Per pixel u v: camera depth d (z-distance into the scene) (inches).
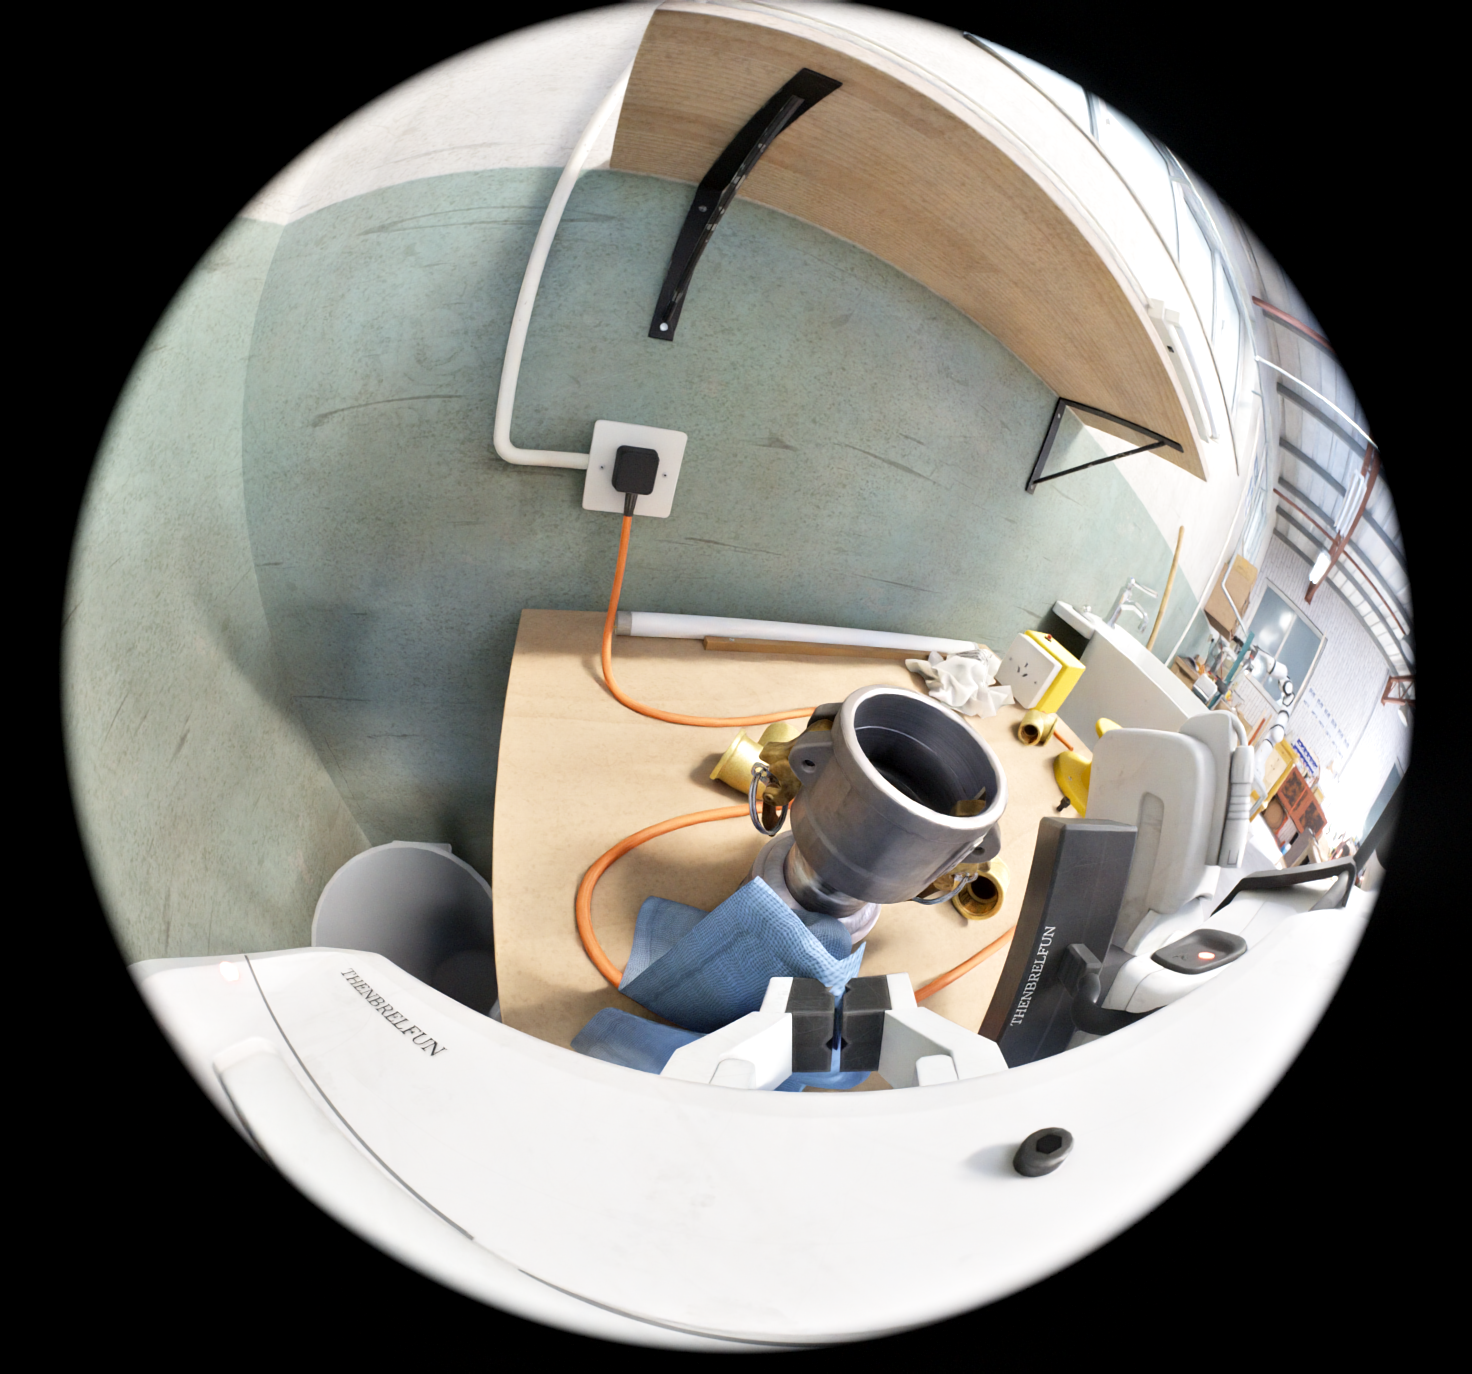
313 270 3.95
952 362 15.20
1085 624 26.99
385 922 17.22
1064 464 20.91
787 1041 2.40
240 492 7.63
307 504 10.18
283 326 4.79
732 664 17.81
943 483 19.62
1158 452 13.99
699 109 3.41
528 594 16.87
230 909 5.75
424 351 9.19
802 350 13.74
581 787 10.93
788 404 15.16
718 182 7.63
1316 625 62.53
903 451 17.87
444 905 20.83
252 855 8.66
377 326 7.55
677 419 14.40
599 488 14.00
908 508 20.05
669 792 11.68
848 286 12.11
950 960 8.88
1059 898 3.47
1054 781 17.06
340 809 18.92
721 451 15.75
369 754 18.44
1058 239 4.56
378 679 16.24
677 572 18.64
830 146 4.59
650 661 16.45
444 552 14.31
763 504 17.80
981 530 22.45
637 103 2.95
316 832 15.30
